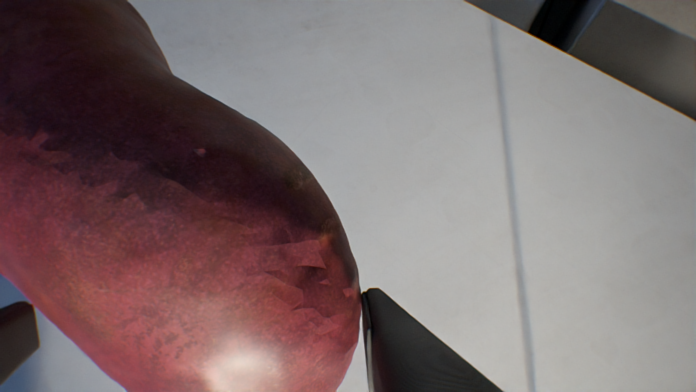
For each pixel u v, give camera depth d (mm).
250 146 110
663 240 558
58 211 98
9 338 120
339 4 664
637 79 834
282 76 600
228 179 103
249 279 101
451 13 680
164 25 615
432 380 83
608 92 648
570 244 542
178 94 114
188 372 105
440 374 85
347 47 632
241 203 102
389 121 588
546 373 477
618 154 605
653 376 487
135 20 147
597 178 585
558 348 489
